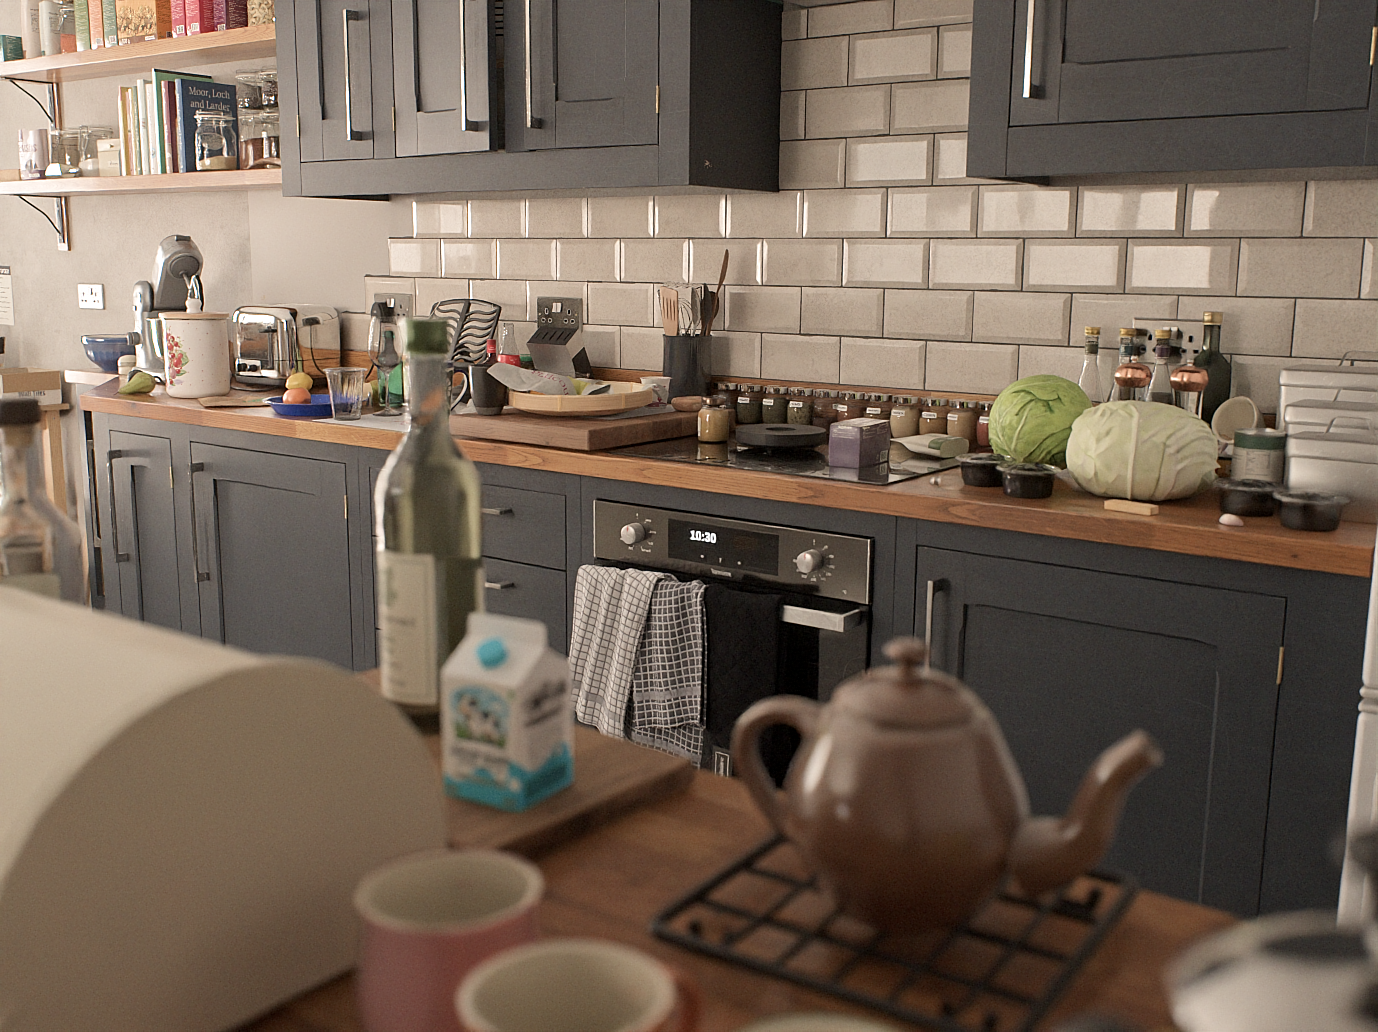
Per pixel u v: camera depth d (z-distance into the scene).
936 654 2.234
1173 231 2.508
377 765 0.699
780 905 0.747
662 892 0.802
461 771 0.882
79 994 0.578
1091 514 2.024
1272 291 2.423
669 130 2.737
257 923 0.649
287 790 0.654
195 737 0.609
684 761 0.956
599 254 3.303
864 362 2.921
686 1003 0.577
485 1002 0.543
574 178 2.897
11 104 4.751
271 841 0.650
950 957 0.730
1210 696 1.990
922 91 2.756
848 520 2.296
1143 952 0.738
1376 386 2.195
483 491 2.793
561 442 2.628
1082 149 2.258
